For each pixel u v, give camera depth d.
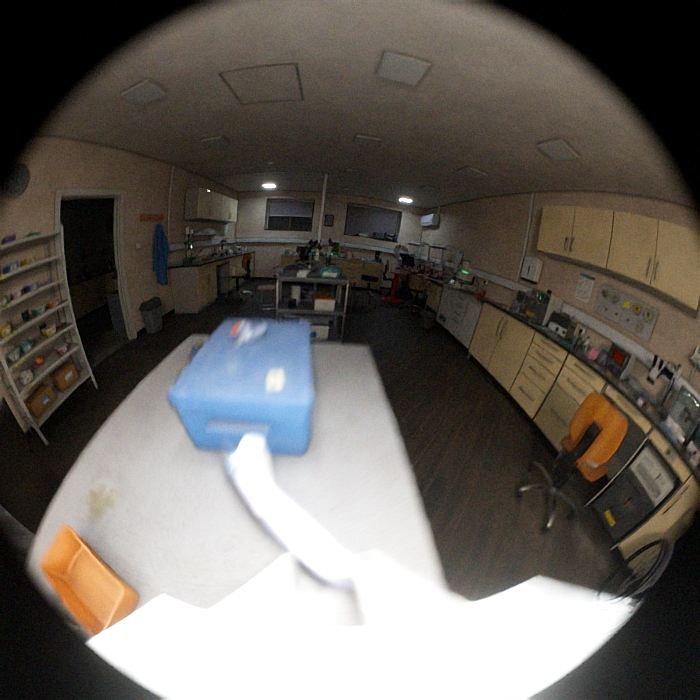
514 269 2.650
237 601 0.052
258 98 1.051
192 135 1.454
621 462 0.885
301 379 0.427
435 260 5.128
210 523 0.282
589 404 0.760
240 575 0.218
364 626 0.170
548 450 1.494
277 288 2.219
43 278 0.733
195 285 3.222
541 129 0.722
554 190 1.564
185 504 0.297
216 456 0.411
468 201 3.573
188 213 3.021
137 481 0.294
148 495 0.280
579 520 0.802
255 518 0.314
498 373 2.363
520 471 1.325
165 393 0.540
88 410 1.178
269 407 0.372
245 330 0.524
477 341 2.821
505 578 0.641
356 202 5.498
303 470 0.425
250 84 0.821
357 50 0.521
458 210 3.988
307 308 2.511
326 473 0.426
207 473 0.369
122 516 0.218
